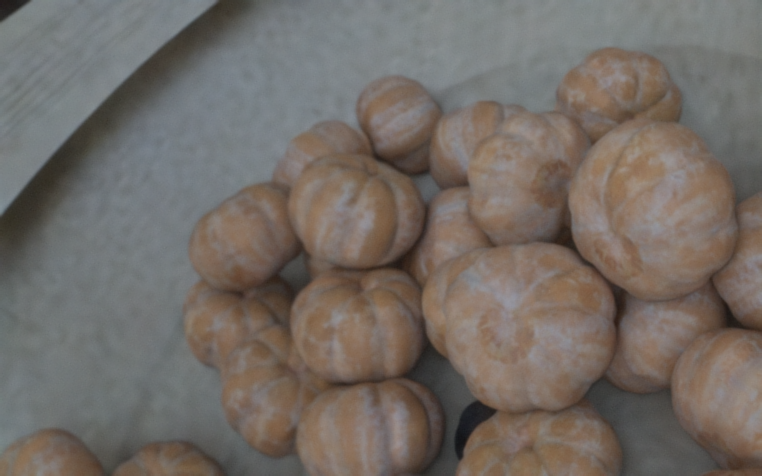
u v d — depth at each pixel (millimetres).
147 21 312
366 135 372
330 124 347
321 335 280
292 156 334
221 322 317
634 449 295
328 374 289
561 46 381
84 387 313
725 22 346
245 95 371
